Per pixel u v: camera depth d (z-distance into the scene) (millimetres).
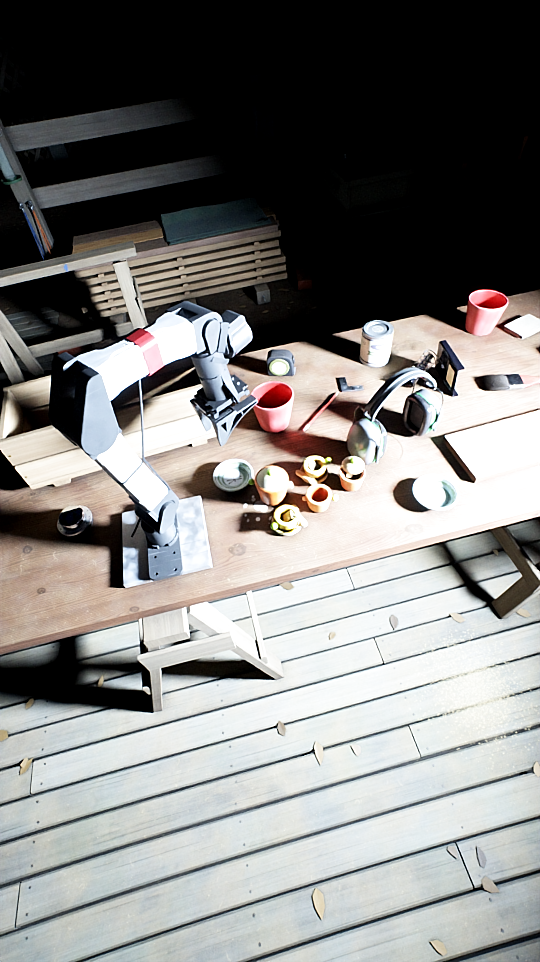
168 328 676
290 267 3250
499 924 1102
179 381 1209
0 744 1455
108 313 2917
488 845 1188
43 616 888
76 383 594
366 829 1230
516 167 2021
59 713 1497
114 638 1642
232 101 2804
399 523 943
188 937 1137
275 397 1155
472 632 1531
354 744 1358
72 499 1073
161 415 1031
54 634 868
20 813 1333
